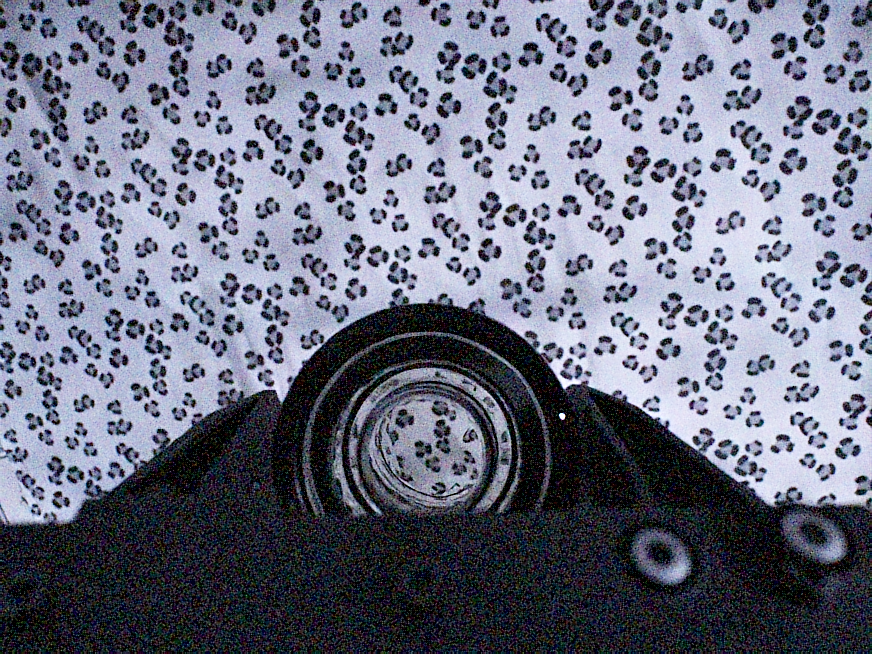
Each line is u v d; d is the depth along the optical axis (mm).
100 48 379
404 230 379
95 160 394
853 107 334
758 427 378
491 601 55
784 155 344
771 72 336
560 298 376
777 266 357
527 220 369
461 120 361
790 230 352
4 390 439
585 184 360
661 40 339
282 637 53
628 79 345
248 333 406
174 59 375
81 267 411
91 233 405
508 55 351
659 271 365
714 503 108
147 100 382
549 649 52
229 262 398
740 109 342
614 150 354
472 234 374
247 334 407
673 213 358
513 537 61
